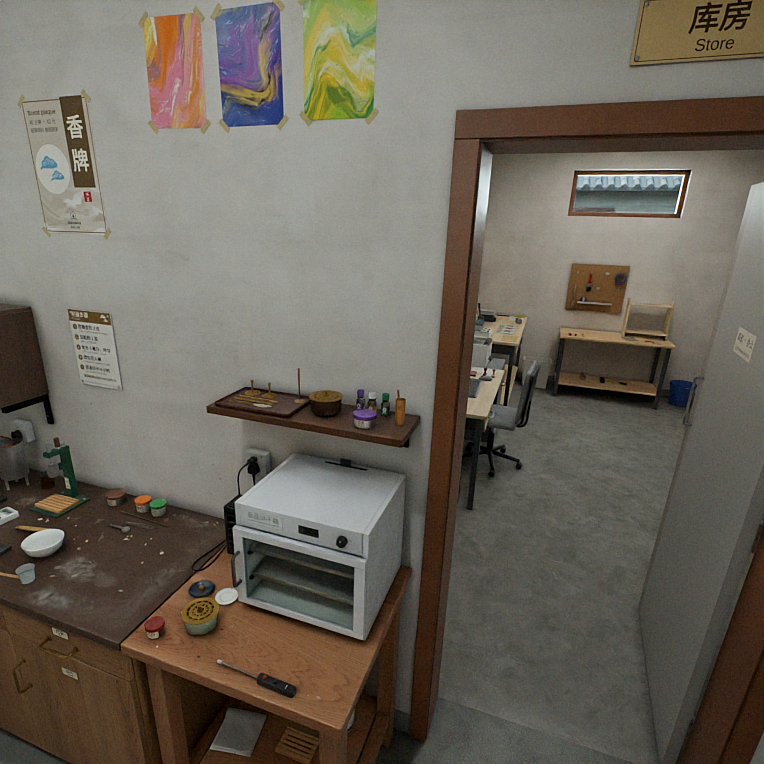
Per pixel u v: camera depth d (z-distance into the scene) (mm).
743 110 980
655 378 5925
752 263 1717
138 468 1951
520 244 5980
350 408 1485
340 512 1296
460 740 1873
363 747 1685
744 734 1397
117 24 1396
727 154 5037
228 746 1656
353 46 1201
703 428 1959
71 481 1938
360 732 1721
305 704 1152
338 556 1236
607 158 5402
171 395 1768
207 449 1789
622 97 1050
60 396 1978
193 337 1651
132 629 1348
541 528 3237
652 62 1012
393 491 1408
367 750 1662
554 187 5666
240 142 1379
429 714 1839
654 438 4742
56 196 1665
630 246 5587
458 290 1286
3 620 1521
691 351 5703
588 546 3065
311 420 1384
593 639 2361
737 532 1457
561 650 2292
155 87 1415
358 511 1303
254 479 1691
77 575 1544
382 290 1370
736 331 1764
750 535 1430
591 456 4313
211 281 1557
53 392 1985
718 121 999
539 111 1100
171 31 1347
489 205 5964
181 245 1553
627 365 5988
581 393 6017
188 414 1768
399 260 1327
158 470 1914
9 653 1576
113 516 1858
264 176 1386
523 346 6347
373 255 1348
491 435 4046
